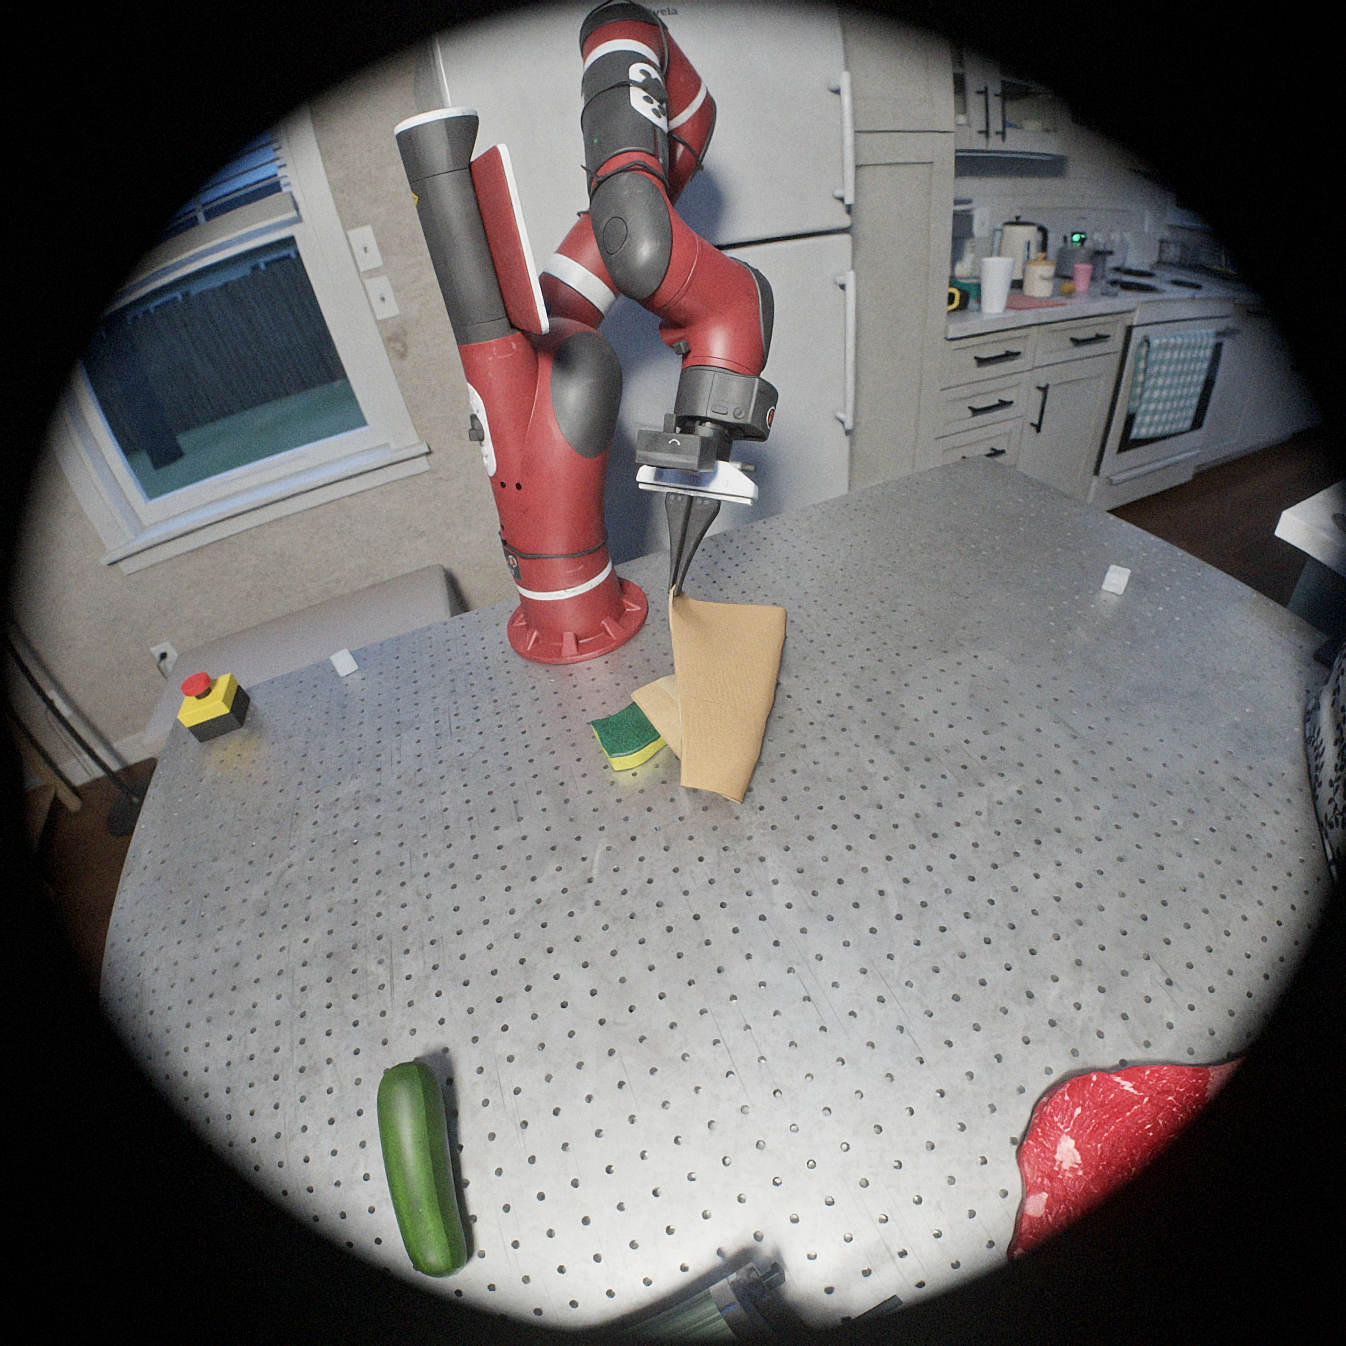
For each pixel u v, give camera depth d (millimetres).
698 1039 426
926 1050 398
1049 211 2048
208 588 1795
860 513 1006
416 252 1516
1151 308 1797
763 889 514
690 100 671
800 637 772
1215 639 664
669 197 747
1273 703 575
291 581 1896
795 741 638
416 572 1879
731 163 1005
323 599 1975
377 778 676
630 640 815
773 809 575
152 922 549
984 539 895
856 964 453
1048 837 510
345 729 750
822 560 907
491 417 638
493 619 902
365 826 623
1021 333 1696
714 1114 386
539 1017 452
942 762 591
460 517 2003
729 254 1104
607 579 799
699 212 1039
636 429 1243
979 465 1096
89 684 1778
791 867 526
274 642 1678
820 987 444
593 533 738
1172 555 805
